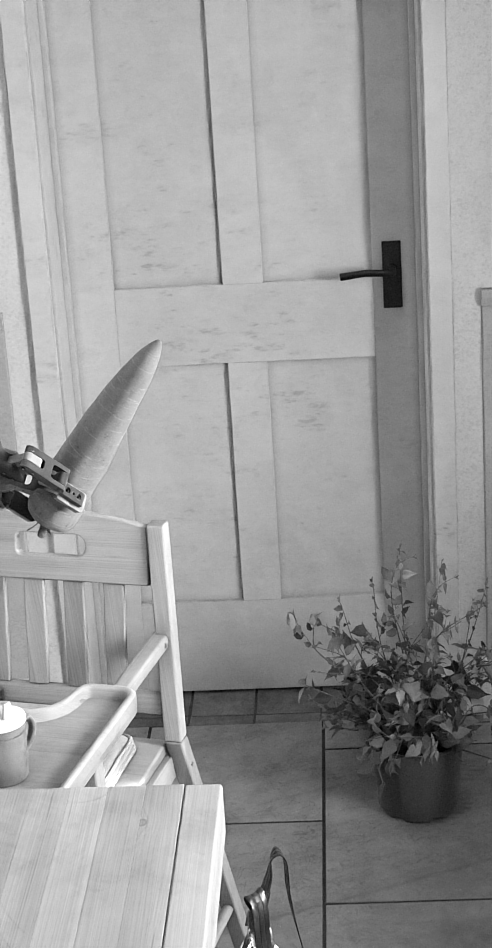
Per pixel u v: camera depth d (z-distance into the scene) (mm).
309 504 4022
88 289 3860
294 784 3750
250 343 3885
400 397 3911
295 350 3886
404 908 3287
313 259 3829
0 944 1704
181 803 1939
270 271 3842
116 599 2787
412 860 3441
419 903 3299
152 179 3785
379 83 3680
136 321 3880
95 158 3761
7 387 3770
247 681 4166
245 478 3993
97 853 1851
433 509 3829
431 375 3711
